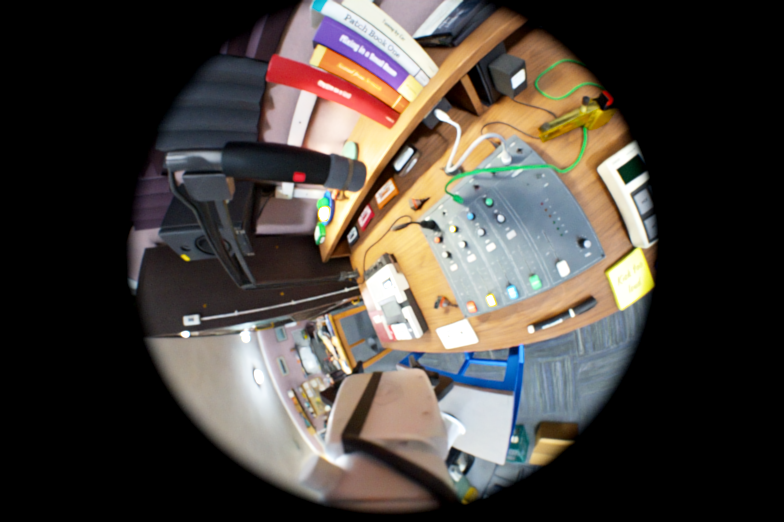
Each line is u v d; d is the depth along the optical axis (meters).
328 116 0.271
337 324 1.292
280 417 1.297
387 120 0.193
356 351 2.727
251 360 1.592
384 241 0.474
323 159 0.113
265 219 0.478
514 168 0.112
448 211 0.251
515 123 0.153
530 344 0.560
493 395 0.173
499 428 0.131
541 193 0.129
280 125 0.226
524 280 0.158
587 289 0.097
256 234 0.515
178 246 0.115
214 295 0.275
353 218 0.630
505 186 0.169
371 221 0.523
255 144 0.068
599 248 0.069
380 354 1.360
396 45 0.080
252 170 0.075
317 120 0.267
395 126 0.204
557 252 0.120
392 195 0.416
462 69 0.101
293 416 1.805
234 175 0.068
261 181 0.332
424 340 0.371
